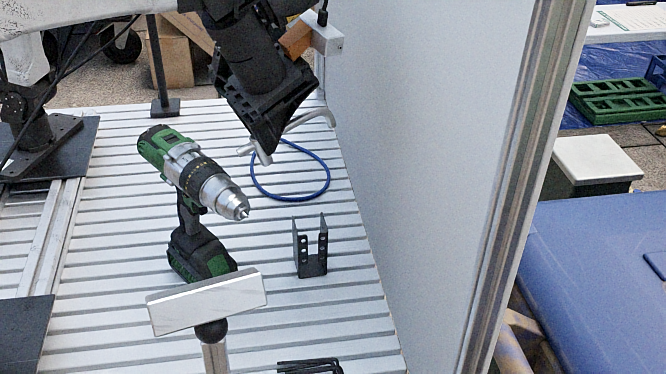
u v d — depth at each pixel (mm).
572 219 795
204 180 759
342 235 1007
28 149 1075
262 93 714
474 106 502
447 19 548
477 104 495
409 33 669
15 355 757
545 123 378
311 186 1109
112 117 1283
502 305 483
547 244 762
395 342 839
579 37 344
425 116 637
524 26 405
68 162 1077
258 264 952
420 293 713
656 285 698
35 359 753
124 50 3067
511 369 625
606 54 3274
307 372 788
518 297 752
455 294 589
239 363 808
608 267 723
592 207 819
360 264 956
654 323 657
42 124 1070
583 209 815
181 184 780
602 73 3101
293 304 890
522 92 376
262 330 864
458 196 558
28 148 1076
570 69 357
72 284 913
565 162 968
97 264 957
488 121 476
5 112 1023
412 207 716
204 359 514
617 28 2479
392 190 807
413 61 663
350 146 1092
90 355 814
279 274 940
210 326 492
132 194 1085
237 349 830
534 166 398
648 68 2927
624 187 971
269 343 834
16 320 800
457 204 562
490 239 440
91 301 888
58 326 851
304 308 884
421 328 721
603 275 714
